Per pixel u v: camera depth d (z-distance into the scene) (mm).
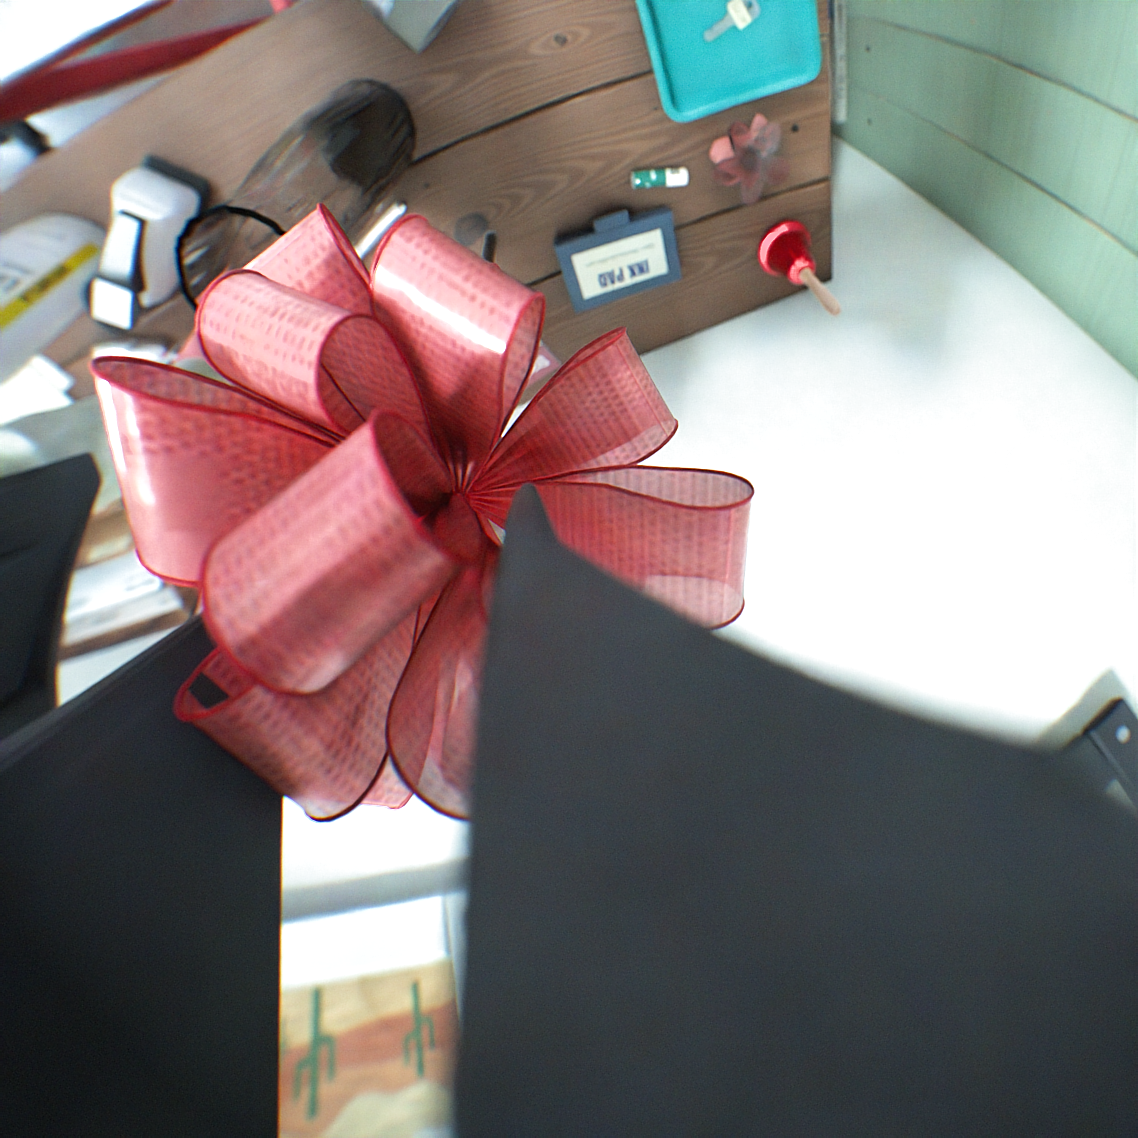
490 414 71
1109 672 251
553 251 399
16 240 116
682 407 466
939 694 267
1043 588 306
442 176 314
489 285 65
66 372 185
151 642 249
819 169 476
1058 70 396
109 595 214
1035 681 260
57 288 132
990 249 596
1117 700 225
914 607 314
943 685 271
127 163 165
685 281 485
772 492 394
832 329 524
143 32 427
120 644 215
